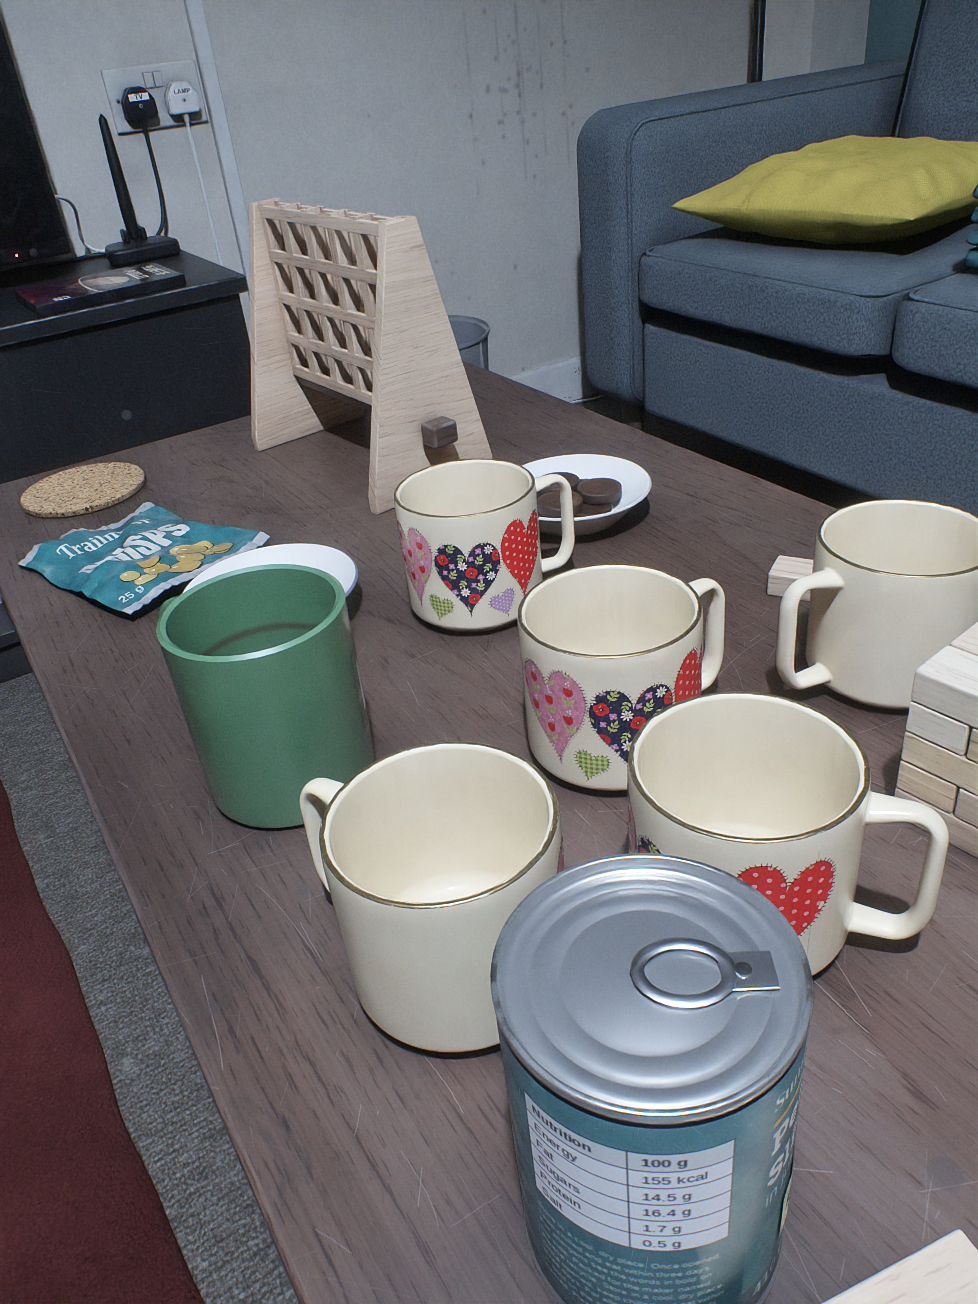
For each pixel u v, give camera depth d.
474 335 1.842
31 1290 0.706
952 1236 0.265
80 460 1.316
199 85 1.554
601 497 0.668
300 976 0.378
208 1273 0.711
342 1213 0.301
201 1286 0.704
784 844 0.307
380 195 1.788
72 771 1.227
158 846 0.447
